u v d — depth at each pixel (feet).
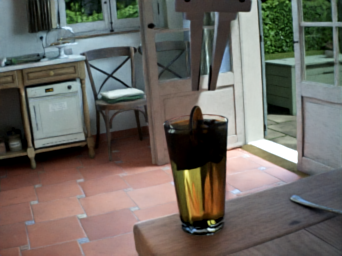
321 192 2.251
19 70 10.606
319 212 2.020
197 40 1.429
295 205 2.133
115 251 6.746
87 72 12.998
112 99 11.445
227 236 1.894
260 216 2.057
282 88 15.280
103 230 7.517
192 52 1.473
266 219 2.018
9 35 11.869
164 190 9.187
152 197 8.861
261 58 11.981
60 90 11.222
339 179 2.398
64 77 11.067
